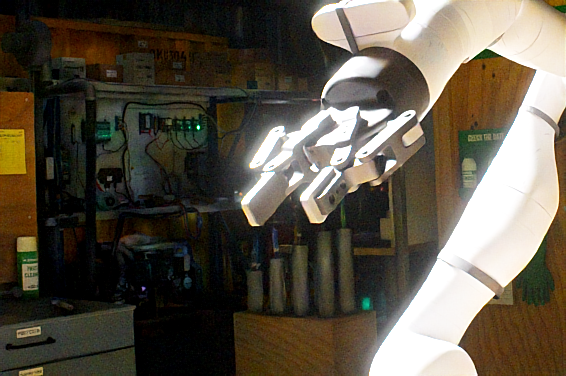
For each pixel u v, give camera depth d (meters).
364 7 0.769
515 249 1.071
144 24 9.010
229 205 8.477
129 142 8.389
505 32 0.970
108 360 2.792
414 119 0.707
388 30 0.771
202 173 9.043
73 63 7.323
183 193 8.838
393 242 4.405
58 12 11.243
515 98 4.135
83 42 8.192
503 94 4.169
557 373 3.982
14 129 3.204
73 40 8.141
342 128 0.719
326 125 0.744
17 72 7.679
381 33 0.775
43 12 11.057
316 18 0.795
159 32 8.861
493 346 4.161
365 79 0.747
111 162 8.218
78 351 2.712
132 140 8.417
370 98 0.752
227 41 9.546
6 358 2.525
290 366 4.288
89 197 6.152
